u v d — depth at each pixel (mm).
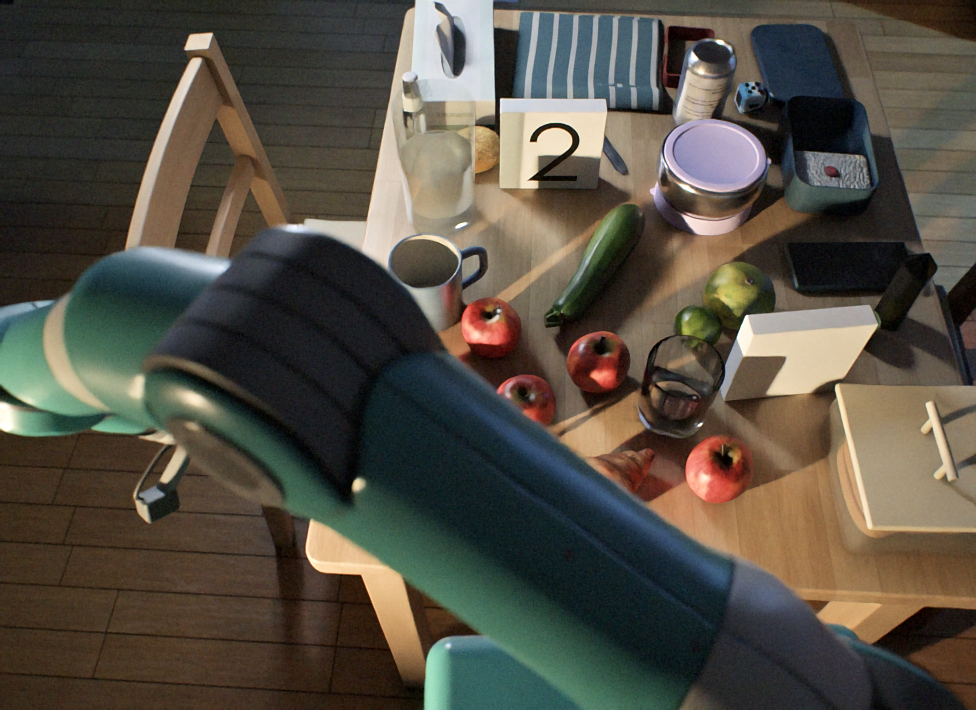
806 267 1024
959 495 785
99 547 1569
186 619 1495
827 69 1223
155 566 1548
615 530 310
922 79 2297
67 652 1464
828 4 2483
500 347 927
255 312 281
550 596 300
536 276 1029
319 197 2059
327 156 2137
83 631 1485
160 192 1008
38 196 2063
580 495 310
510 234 1067
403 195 1105
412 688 1430
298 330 280
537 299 1010
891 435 820
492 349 928
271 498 301
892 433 821
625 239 1004
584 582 301
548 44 1270
